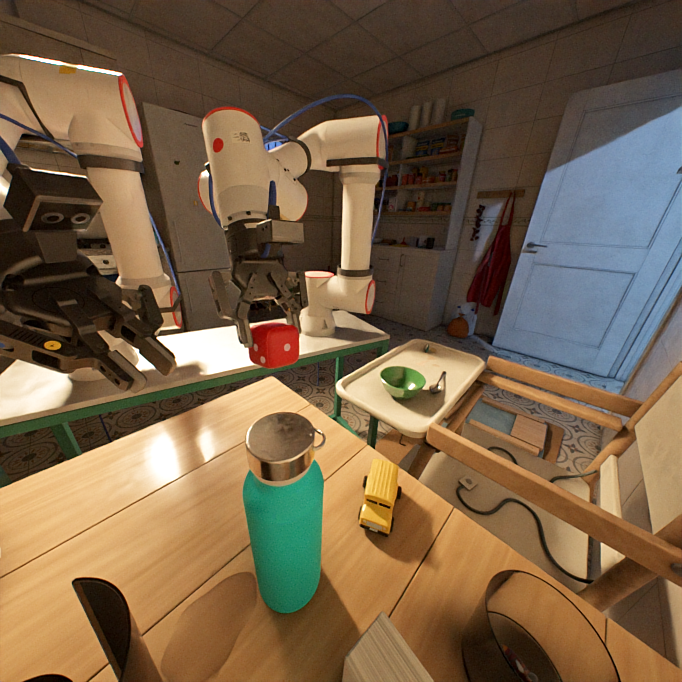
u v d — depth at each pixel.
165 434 0.491
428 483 0.622
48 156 1.973
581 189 1.975
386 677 0.157
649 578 0.345
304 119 3.272
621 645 0.257
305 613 0.272
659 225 1.771
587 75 1.952
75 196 0.195
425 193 2.996
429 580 0.300
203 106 2.531
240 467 0.430
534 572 0.309
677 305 1.248
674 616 0.504
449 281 3.047
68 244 0.224
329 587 0.291
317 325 0.930
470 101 2.484
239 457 0.448
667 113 1.636
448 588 0.294
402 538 0.339
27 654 0.241
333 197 3.954
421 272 2.854
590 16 1.860
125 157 0.534
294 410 0.564
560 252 2.144
